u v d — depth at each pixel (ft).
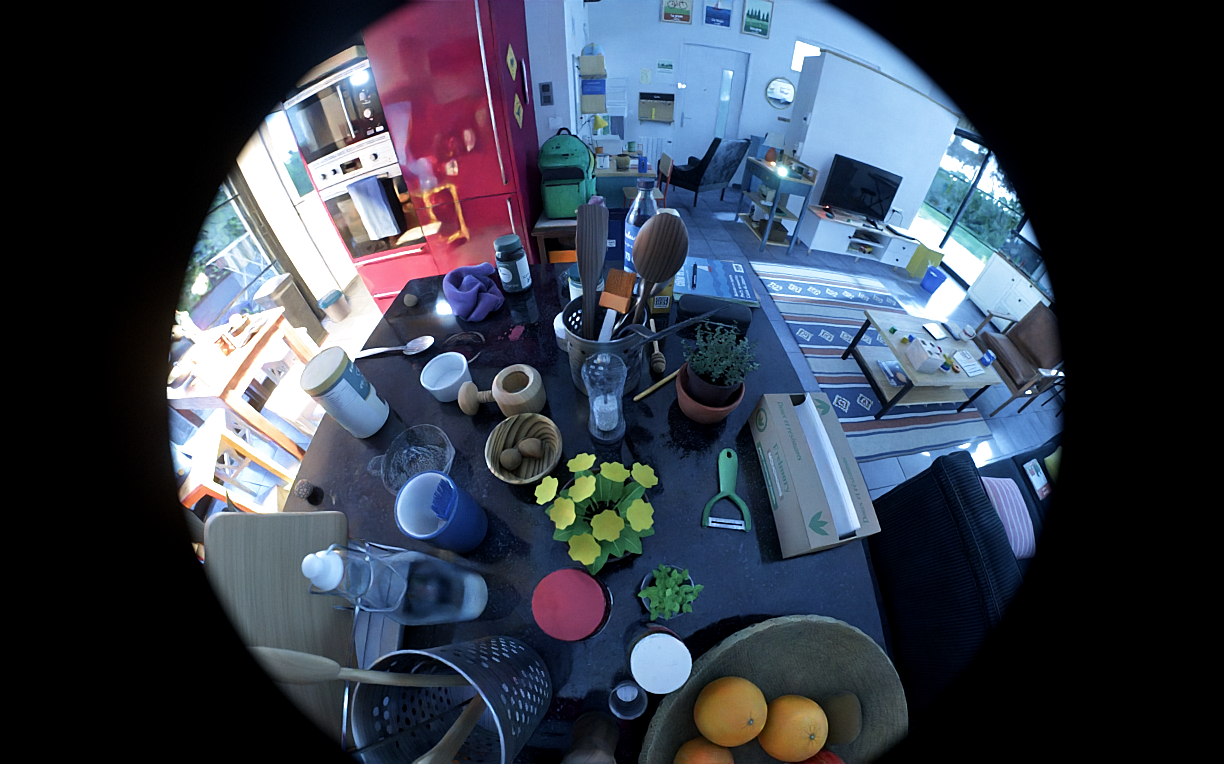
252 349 2.995
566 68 3.994
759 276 8.006
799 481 1.125
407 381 1.757
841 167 6.890
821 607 0.993
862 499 1.055
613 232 6.871
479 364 1.835
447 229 4.700
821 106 5.930
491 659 0.646
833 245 8.612
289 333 3.722
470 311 2.067
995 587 1.403
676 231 1.082
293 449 3.805
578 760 0.493
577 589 0.830
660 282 1.283
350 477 1.340
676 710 0.740
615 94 10.463
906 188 7.387
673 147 12.539
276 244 5.161
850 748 0.572
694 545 1.202
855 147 6.720
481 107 3.160
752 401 1.659
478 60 2.601
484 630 0.974
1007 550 1.507
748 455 1.456
